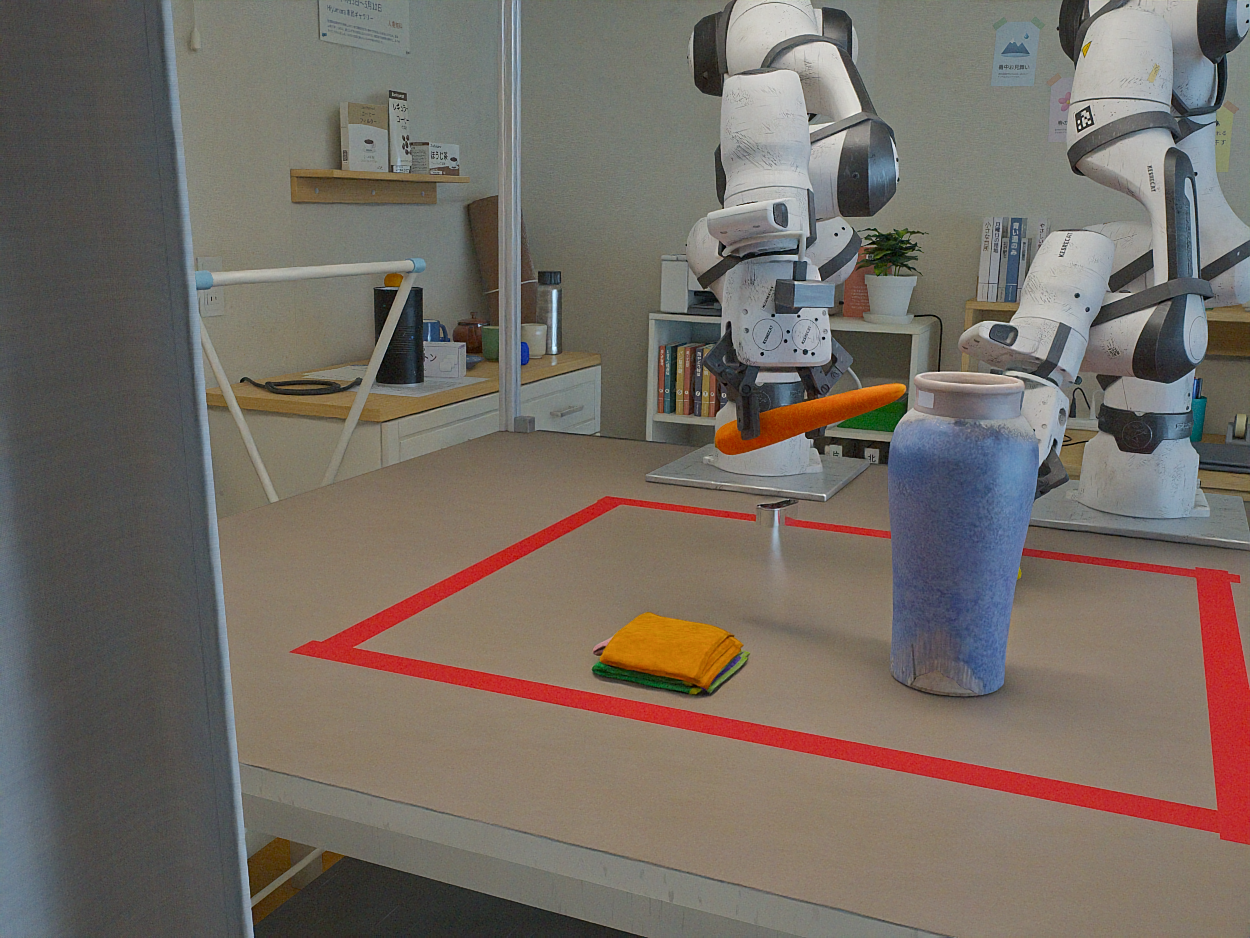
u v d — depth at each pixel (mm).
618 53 3352
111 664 212
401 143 2918
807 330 1182
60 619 201
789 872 776
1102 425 1685
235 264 2552
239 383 2554
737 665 1107
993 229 2872
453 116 3275
